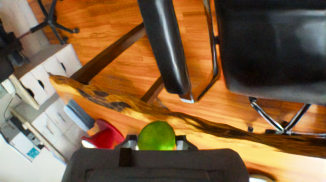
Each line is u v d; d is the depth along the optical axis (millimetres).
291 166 259
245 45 431
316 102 430
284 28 351
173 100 1579
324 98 399
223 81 1175
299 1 303
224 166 175
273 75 433
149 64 1436
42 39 2043
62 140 1861
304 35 332
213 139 322
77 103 588
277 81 437
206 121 360
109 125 531
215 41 606
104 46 1581
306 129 1043
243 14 394
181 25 1065
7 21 1666
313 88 393
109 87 2022
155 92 1089
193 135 346
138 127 447
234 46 449
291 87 426
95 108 521
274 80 440
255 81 476
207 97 1347
